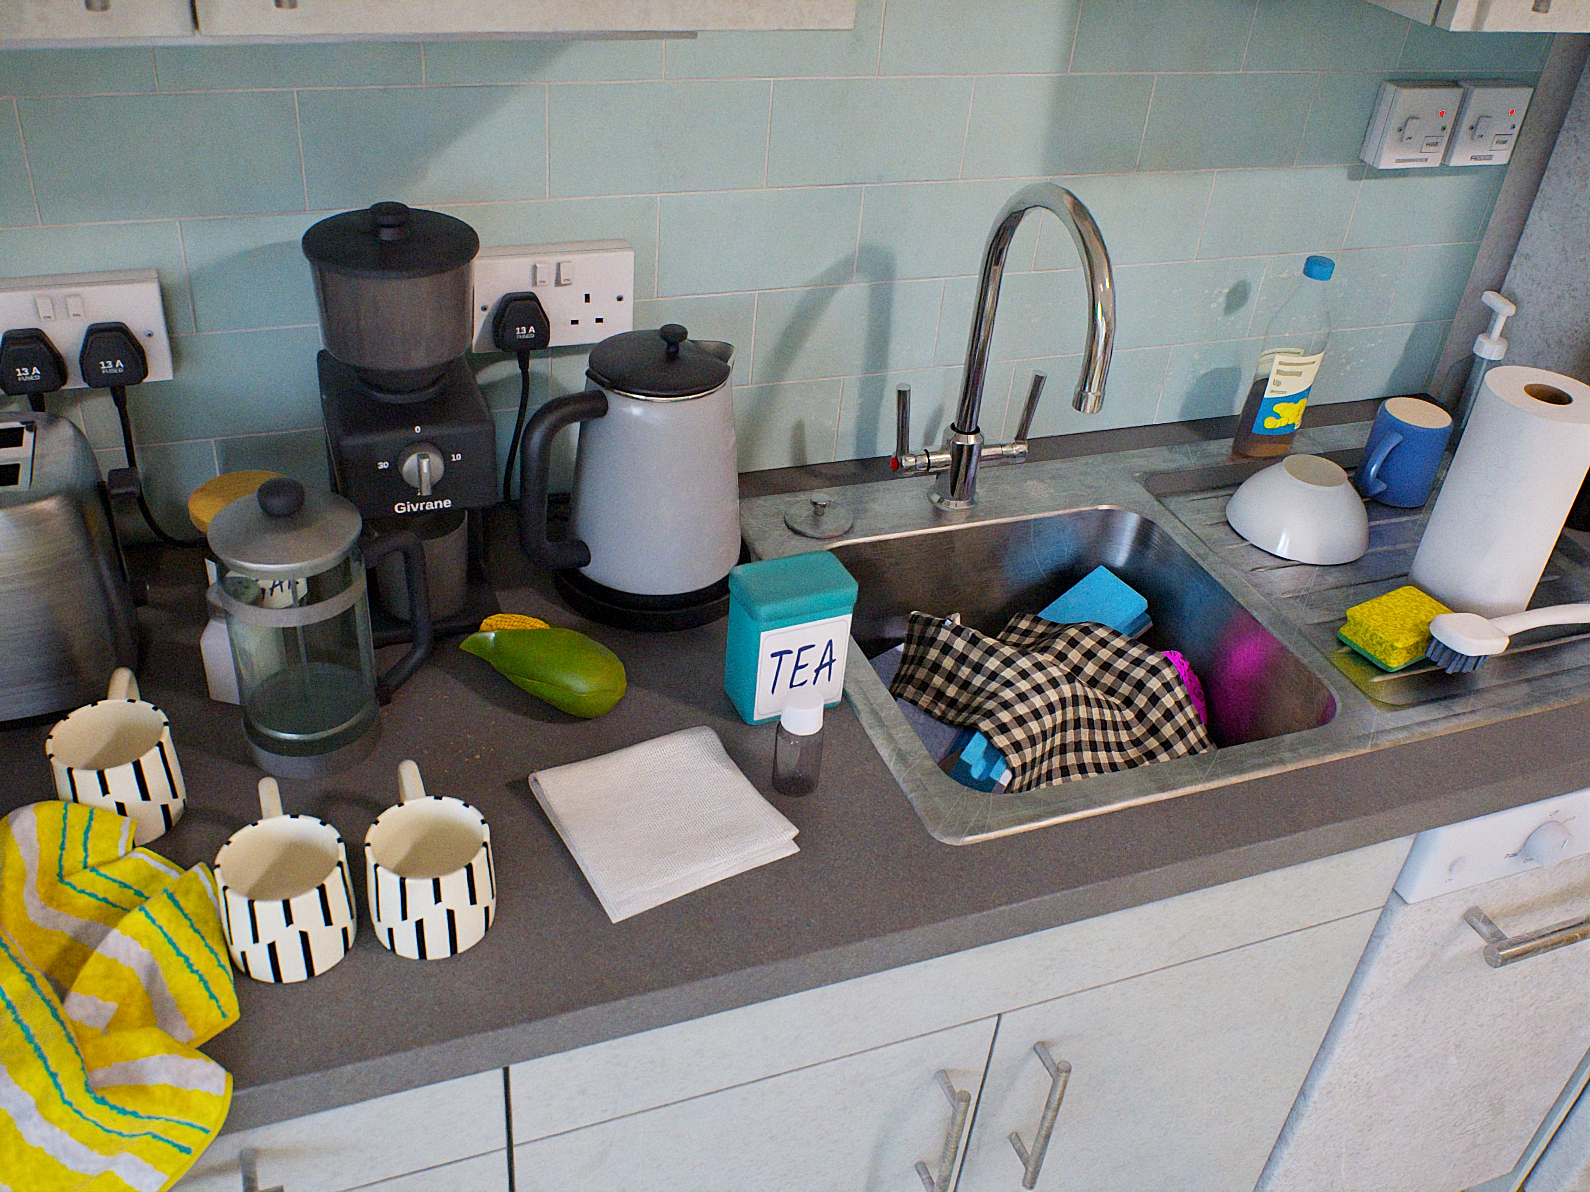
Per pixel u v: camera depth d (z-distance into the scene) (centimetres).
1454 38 149.6
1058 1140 131.9
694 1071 105.2
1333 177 154.2
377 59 112.3
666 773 108.1
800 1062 109.5
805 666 113.2
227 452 125.9
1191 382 163.3
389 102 114.4
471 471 111.9
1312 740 119.1
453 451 110.3
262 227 116.2
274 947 87.9
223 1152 91.6
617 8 86.2
